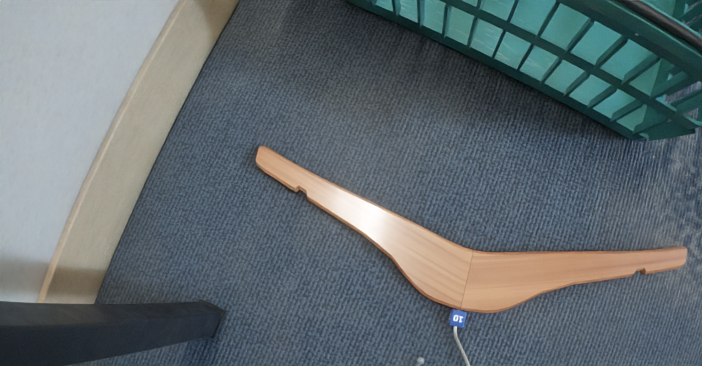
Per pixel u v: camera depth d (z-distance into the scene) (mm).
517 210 447
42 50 283
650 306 419
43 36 279
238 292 440
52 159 334
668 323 414
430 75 482
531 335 420
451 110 472
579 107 451
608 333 416
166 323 313
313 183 449
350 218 440
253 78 489
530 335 420
